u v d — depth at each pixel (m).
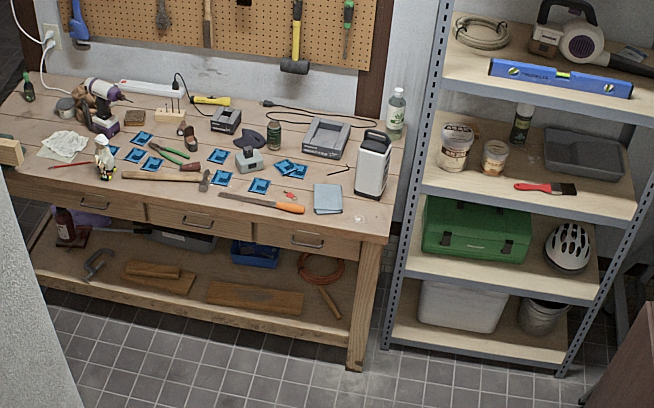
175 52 2.774
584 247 2.703
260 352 3.050
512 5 2.385
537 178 2.486
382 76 2.679
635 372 2.244
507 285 2.693
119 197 2.478
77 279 2.960
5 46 4.652
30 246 3.093
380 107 2.777
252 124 2.749
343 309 2.939
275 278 3.034
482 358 3.086
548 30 2.190
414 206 2.500
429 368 3.036
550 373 3.040
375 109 2.788
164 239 3.100
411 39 2.555
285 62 2.634
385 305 3.267
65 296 3.186
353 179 2.557
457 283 2.728
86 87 2.526
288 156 2.625
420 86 2.684
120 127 2.696
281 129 2.597
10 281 0.948
